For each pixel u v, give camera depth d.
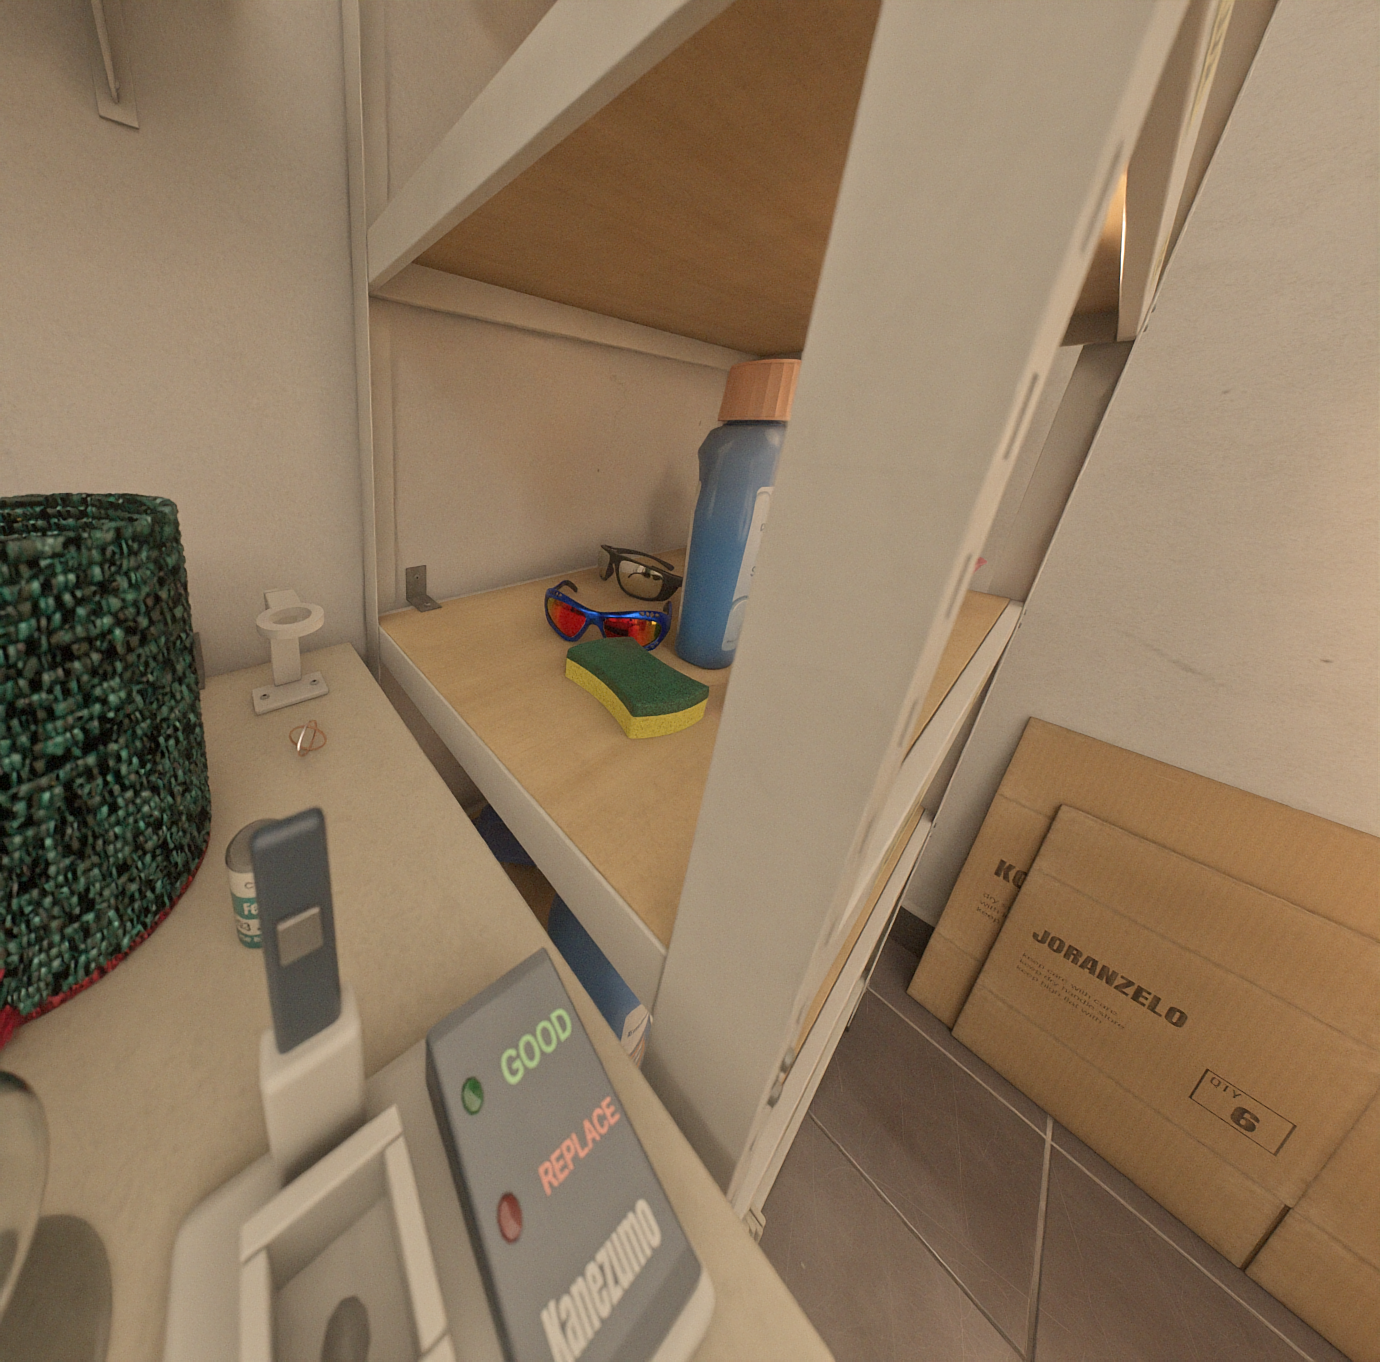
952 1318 0.503
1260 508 0.530
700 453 0.343
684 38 0.128
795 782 0.115
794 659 0.111
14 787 0.134
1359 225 0.468
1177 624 0.585
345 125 0.352
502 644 0.396
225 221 0.324
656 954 0.166
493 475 0.526
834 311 0.096
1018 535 0.543
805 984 0.121
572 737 0.276
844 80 0.178
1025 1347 0.488
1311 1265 0.503
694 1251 0.105
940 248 0.082
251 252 0.337
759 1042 0.132
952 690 0.343
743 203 0.272
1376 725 0.489
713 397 0.758
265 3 0.307
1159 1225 0.567
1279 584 0.526
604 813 0.221
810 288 0.418
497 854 0.522
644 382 0.643
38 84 0.259
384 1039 0.157
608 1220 0.107
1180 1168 0.571
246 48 0.307
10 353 0.279
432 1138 0.126
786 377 0.306
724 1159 0.148
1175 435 0.571
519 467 0.546
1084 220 0.071
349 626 0.466
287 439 0.385
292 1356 0.096
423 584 0.503
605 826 0.213
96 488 0.320
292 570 0.416
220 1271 0.105
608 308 0.499
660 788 0.237
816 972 0.133
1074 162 0.069
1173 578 0.584
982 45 0.075
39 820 0.142
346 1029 0.111
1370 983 0.487
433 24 0.370
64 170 0.273
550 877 0.222
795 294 0.436
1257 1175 0.531
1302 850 0.524
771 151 0.223
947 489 0.085
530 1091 0.124
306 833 0.100
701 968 0.147
